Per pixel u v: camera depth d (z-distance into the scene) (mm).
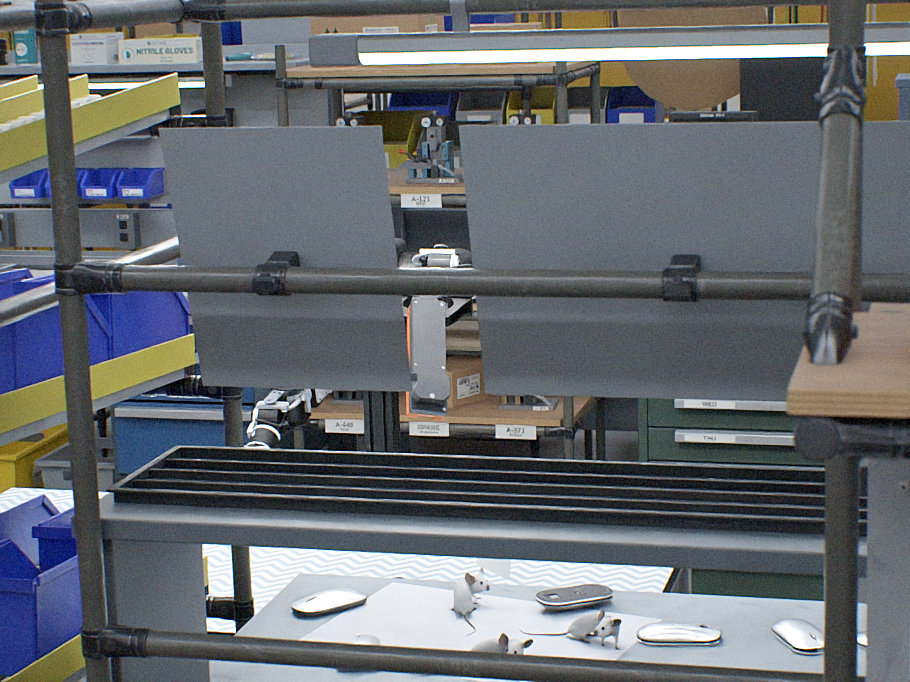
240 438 2745
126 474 5411
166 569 2226
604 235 1868
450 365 5204
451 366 5191
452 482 2105
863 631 2485
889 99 8278
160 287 1951
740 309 1868
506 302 1928
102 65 5505
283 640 2008
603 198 1850
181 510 2075
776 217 1816
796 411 1241
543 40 2125
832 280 1338
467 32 2152
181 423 5303
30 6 2106
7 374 2239
